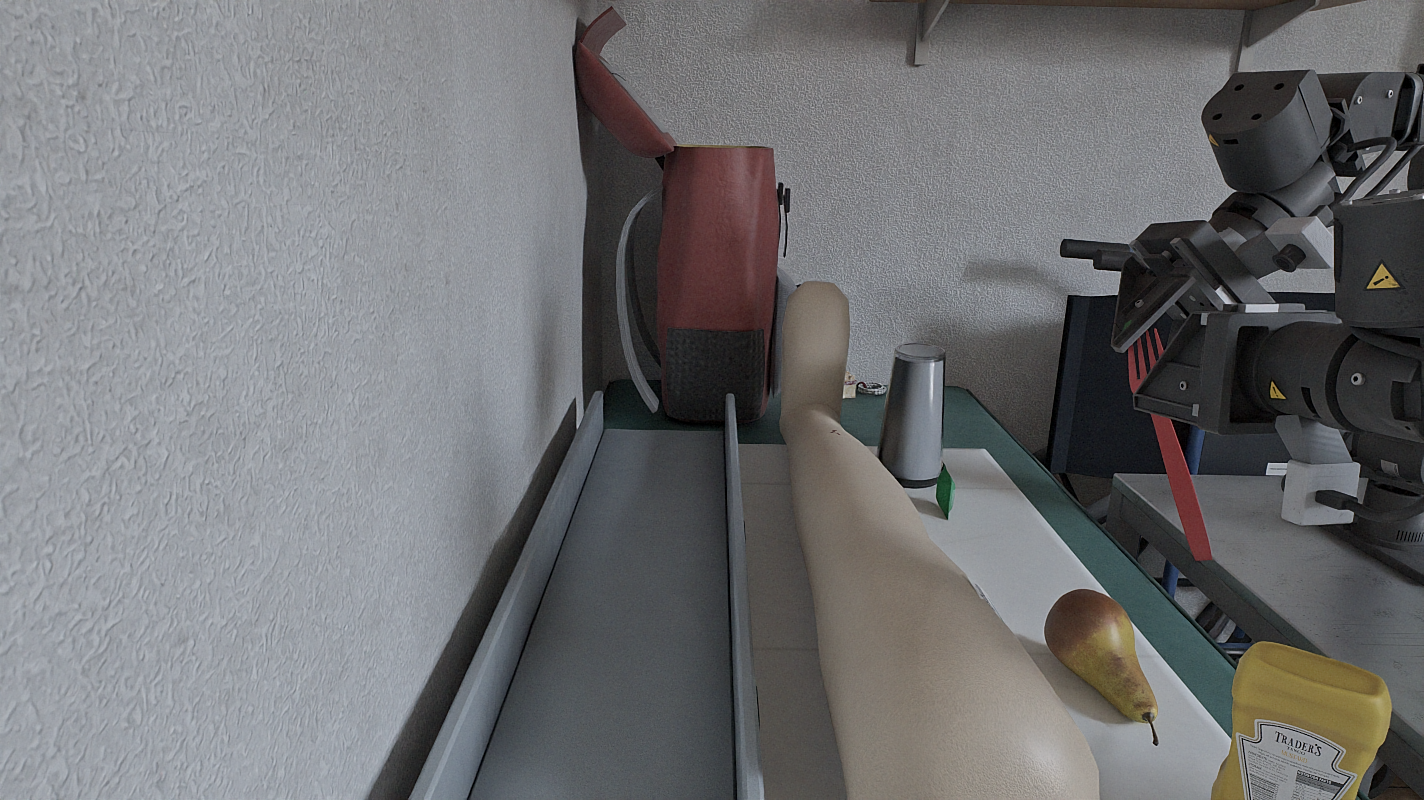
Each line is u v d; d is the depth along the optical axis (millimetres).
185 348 333
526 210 937
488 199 777
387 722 555
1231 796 531
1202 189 1537
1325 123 645
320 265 446
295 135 417
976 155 1522
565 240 1190
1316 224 608
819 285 1201
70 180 272
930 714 489
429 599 634
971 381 1635
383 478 539
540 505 1050
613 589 847
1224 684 745
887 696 518
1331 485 524
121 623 300
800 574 912
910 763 486
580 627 782
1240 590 866
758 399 1348
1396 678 713
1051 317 1601
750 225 1271
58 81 266
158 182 315
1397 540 916
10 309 249
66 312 271
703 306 1296
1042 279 1582
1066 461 1486
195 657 344
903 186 1537
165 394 321
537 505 1031
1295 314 540
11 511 251
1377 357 467
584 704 678
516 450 912
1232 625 1776
